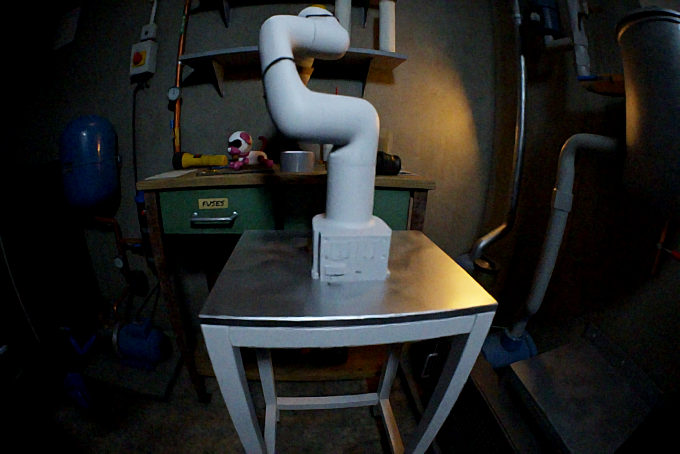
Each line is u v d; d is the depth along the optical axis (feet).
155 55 2.714
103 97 2.823
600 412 1.049
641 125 0.696
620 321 1.453
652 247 1.147
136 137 3.159
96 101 2.819
